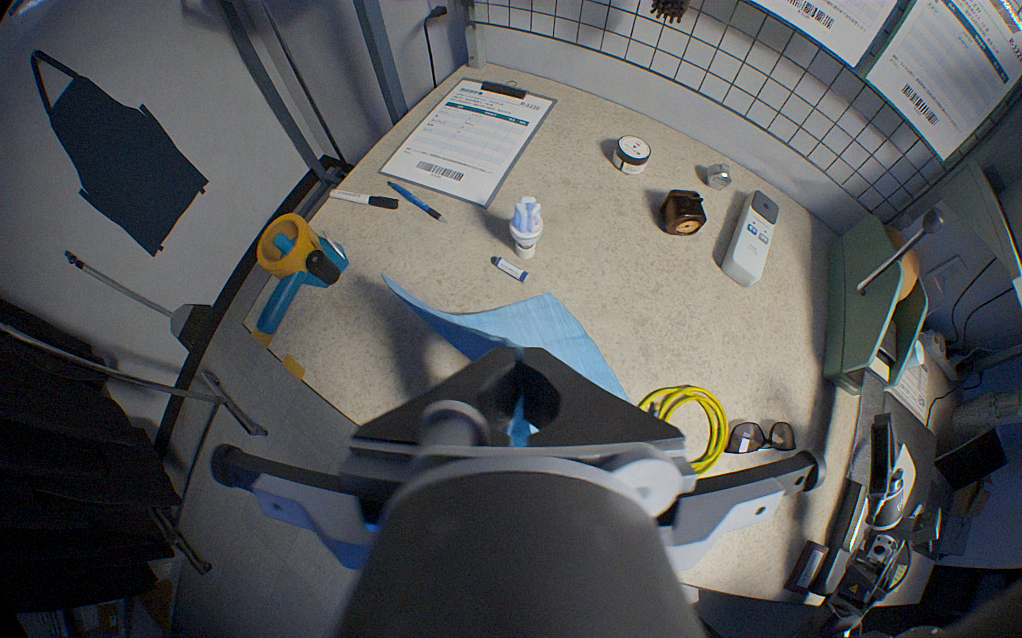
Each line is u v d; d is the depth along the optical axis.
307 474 0.068
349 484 0.065
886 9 0.134
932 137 0.207
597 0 0.450
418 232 0.511
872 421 0.321
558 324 0.462
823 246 0.537
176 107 0.658
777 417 0.420
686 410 0.427
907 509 0.280
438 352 0.448
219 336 1.306
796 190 0.562
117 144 0.470
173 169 0.773
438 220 0.515
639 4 0.384
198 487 1.023
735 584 0.330
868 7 0.154
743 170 0.591
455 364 0.443
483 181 0.543
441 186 0.538
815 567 0.309
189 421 1.137
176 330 1.025
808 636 0.216
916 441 0.327
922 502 0.276
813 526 0.351
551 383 0.114
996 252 0.128
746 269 0.460
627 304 0.478
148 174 0.660
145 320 0.859
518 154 0.567
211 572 0.858
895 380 0.322
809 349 0.459
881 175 0.347
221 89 0.810
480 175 0.547
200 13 0.505
